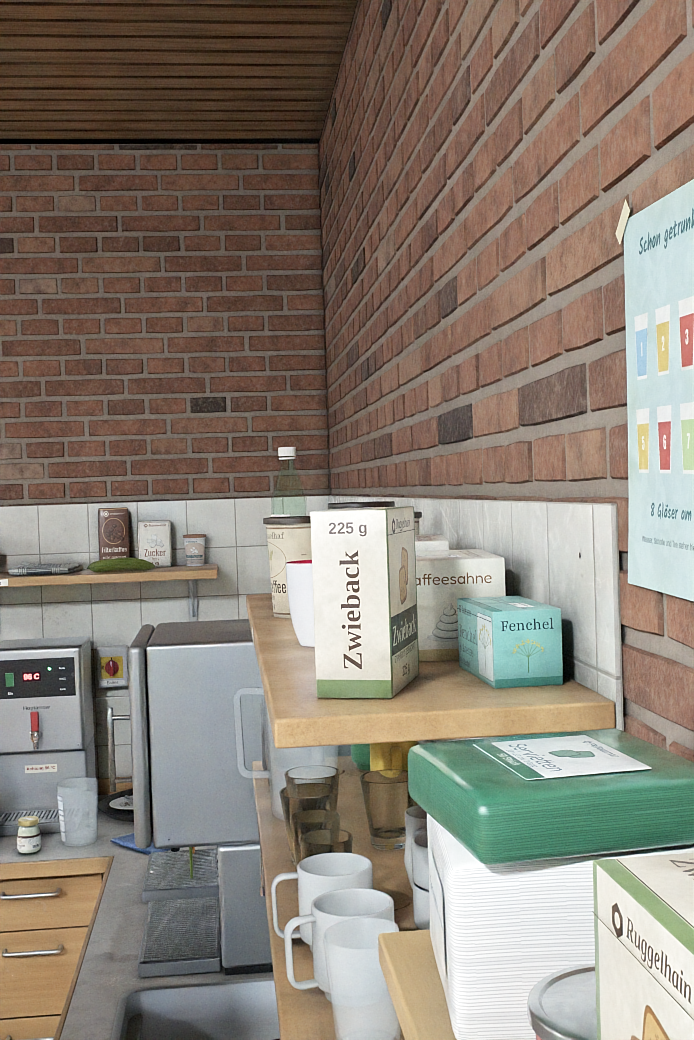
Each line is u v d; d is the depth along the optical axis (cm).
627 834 70.2
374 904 118.9
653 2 89.3
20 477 358.4
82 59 289.1
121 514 353.9
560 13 111.9
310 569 139.9
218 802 221.7
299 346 366.6
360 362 281.2
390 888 146.1
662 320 88.2
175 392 362.8
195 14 264.2
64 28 269.6
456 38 158.9
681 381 84.9
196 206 362.2
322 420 367.8
